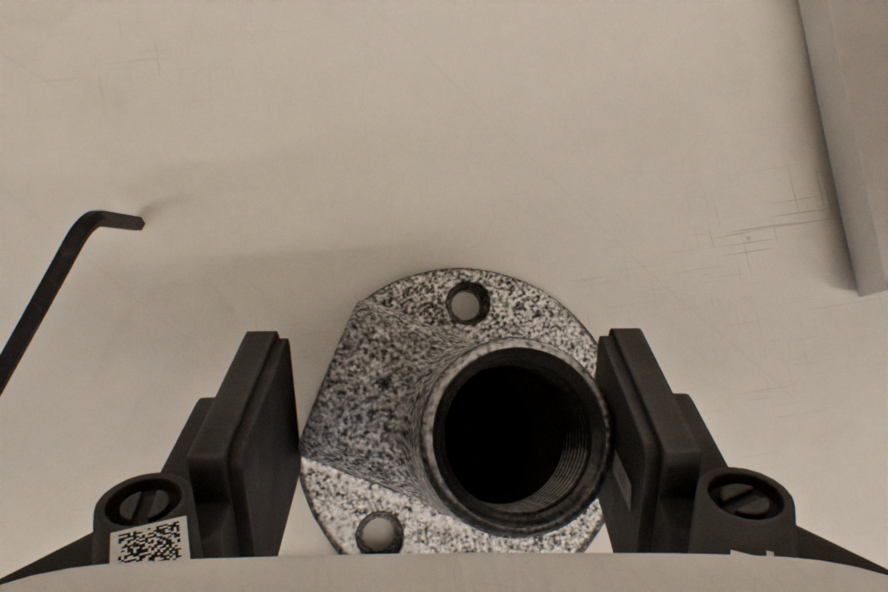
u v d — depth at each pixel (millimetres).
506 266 182
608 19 195
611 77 193
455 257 180
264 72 180
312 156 179
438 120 184
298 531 166
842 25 190
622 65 194
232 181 175
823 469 186
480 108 187
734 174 194
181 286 170
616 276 185
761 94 199
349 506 164
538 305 177
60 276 144
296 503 167
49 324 165
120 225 157
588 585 71
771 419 186
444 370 129
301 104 180
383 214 179
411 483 144
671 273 188
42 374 163
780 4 203
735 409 185
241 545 117
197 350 168
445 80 186
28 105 171
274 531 132
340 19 185
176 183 173
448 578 72
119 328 167
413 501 166
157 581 72
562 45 192
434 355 144
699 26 199
